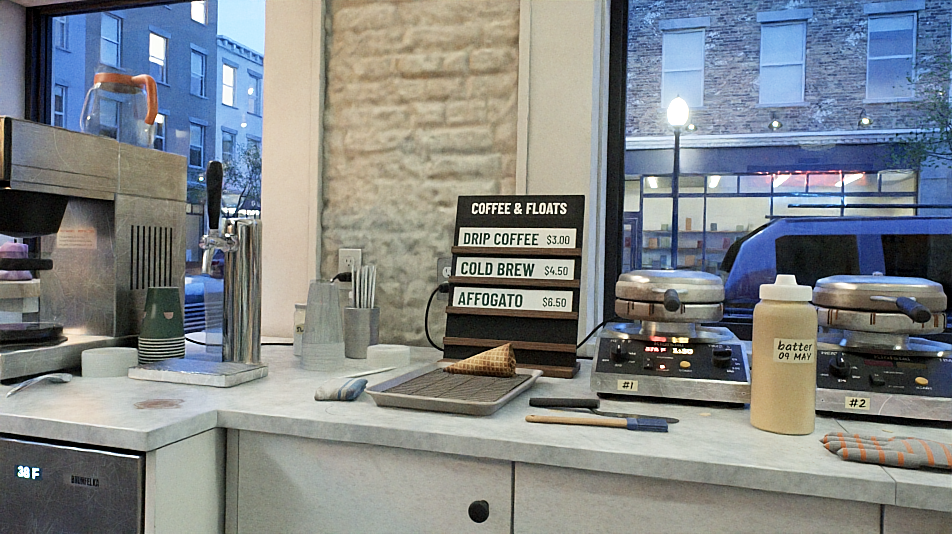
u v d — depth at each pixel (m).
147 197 1.441
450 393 1.158
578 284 1.392
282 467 1.007
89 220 1.381
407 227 1.791
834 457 0.835
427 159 1.783
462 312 1.453
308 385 1.212
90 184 1.299
